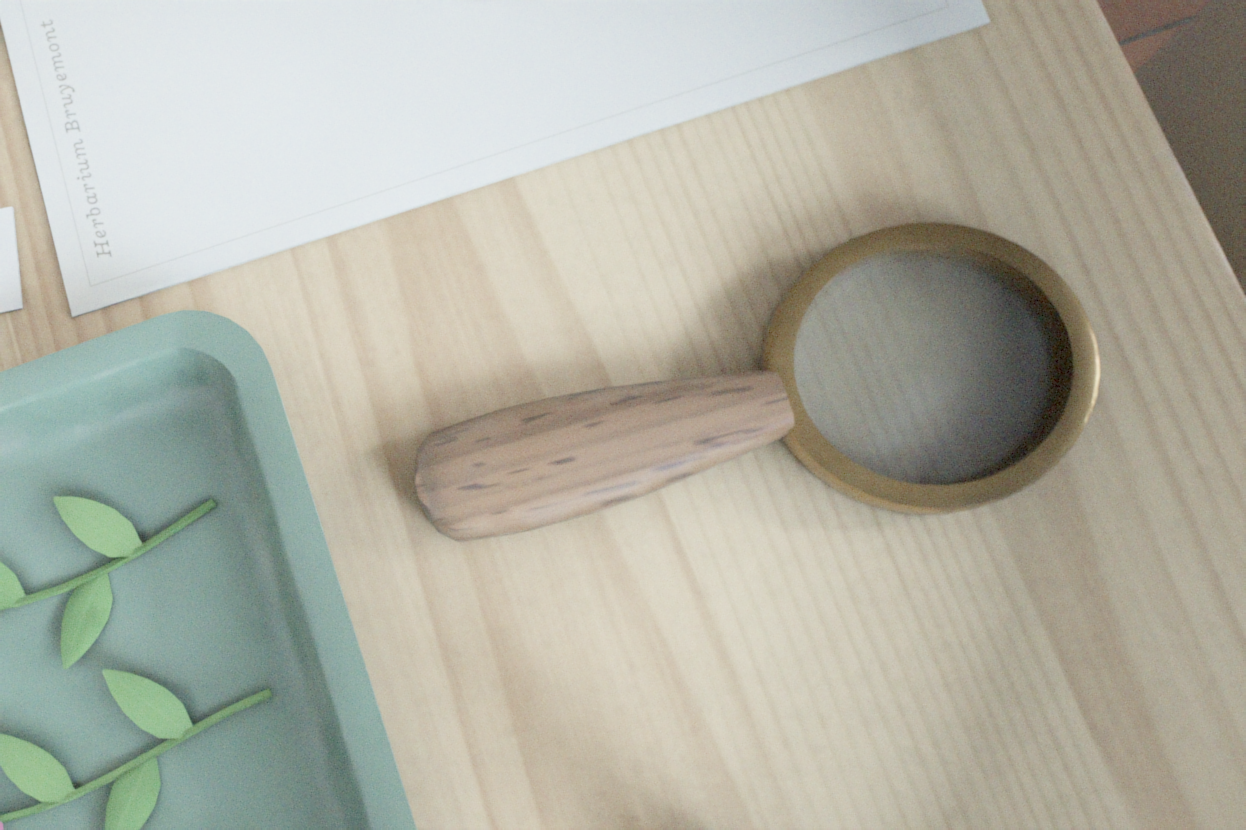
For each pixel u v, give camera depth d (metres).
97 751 0.429
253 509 0.425
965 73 0.401
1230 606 0.362
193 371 0.429
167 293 0.454
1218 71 0.671
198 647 0.426
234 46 0.461
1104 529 0.372
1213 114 0.669
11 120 0.480
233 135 0.456
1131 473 0.373
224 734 0.419
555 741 0.400
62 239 0.466
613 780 0.394
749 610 0.392
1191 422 0.371
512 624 0.408
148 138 0.464
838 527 0.390
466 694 0.408
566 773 0.397
